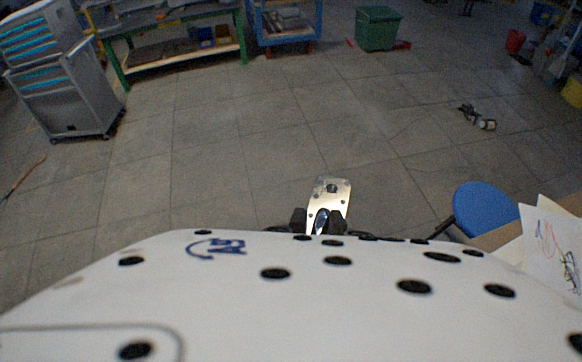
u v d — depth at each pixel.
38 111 1.636
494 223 0.924
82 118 1.736
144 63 2.326
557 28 4.154
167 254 0.050
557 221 0.556
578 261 0.487
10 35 1.170
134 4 2.144
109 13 3.433
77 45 1.446
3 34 1.144
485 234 0.549
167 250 0.053
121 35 1.939
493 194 1.004
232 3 2.069
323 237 0.073
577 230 0.536
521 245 0.527
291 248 0.056
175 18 1.973
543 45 2.426
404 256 0.054
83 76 1.557
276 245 0.059
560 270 0.480
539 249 0.514
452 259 0.052
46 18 1.148
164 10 2.151
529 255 0.508
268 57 2.556
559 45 2.609
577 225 0.541
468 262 0.052
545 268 0.485
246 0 2.736
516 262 0.504
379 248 0.060
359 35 2.628
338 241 0.062
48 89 1.498
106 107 1.849
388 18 2.350
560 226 0.546
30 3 3.338
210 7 2.089
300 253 0.053
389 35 2.530
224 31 2.598
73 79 1.463
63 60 1.347
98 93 1.739
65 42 1.342
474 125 1.988
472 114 2.046
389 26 2.441
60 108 1.641
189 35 2.581
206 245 0.057
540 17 3.850
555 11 3.751
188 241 0.061
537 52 2.530
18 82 1.407
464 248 0.067
